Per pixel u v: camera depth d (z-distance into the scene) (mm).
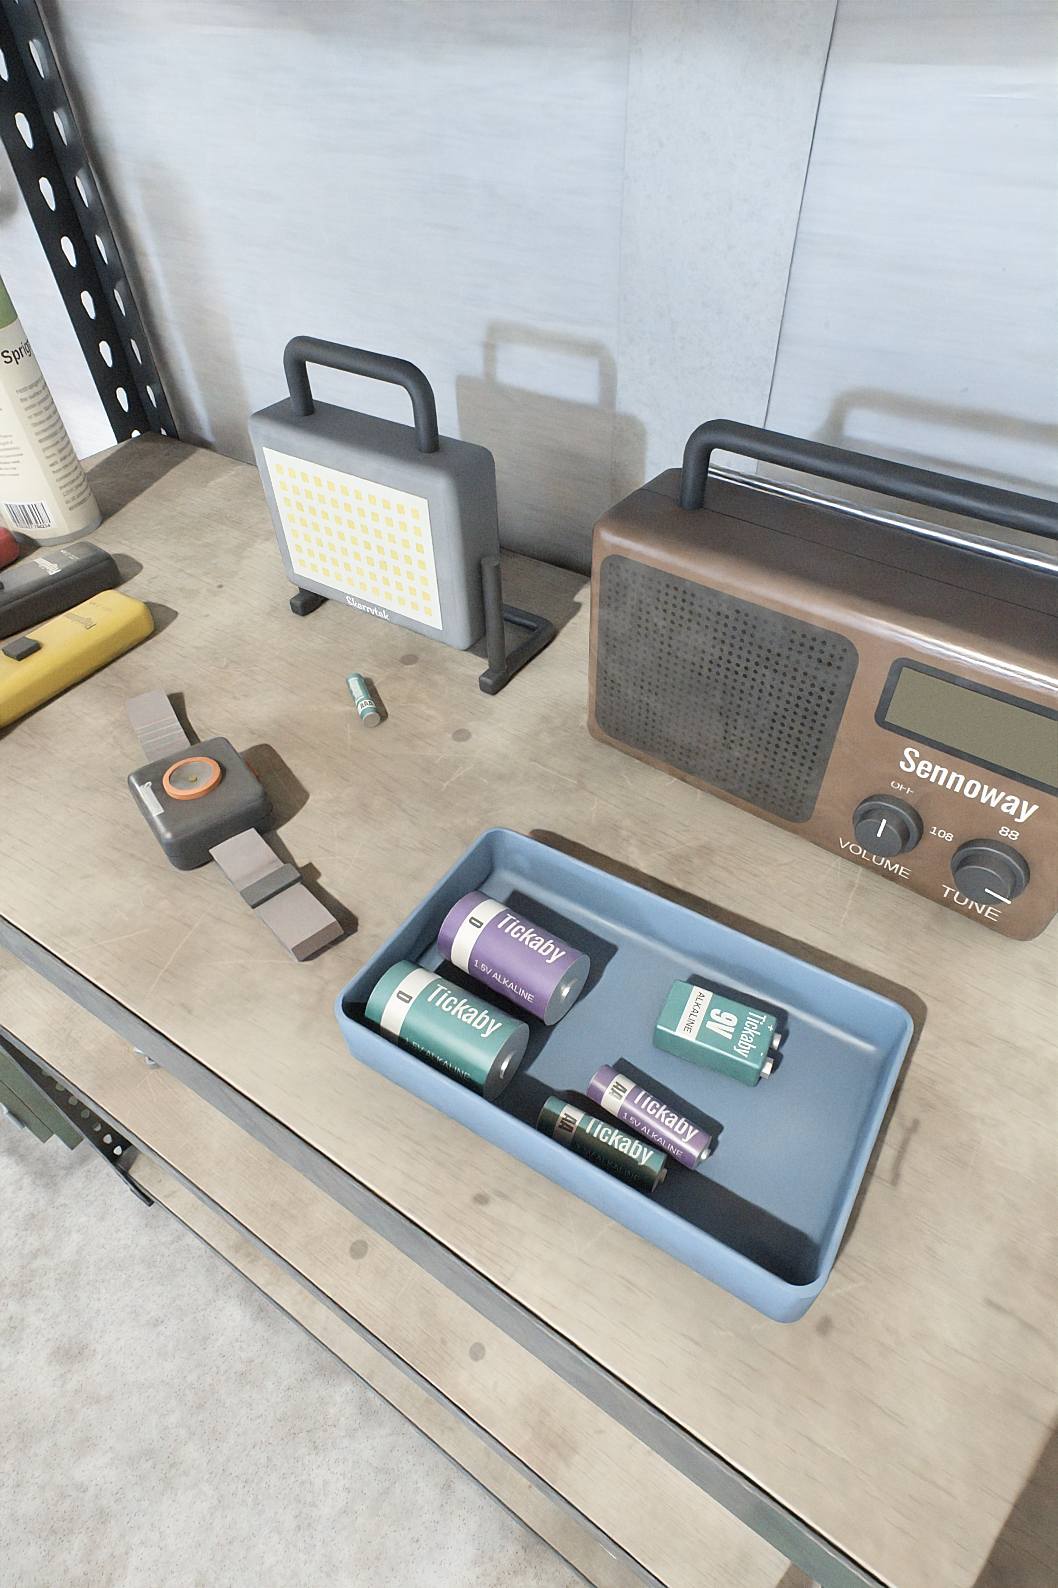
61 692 544
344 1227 698
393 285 595
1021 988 382
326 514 499
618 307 514
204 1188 722
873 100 391
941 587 352
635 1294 300
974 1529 257
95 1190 1266
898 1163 330
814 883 425
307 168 576
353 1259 682
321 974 394
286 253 629
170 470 761
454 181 525
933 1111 344
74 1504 1021
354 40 510
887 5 372
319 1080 358
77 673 542
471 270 553
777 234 441
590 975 387
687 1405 278
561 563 658
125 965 400
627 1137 321
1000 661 323
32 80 648
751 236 448
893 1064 321
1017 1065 357
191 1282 1178
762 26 397
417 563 481
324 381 683
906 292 427
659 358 517
